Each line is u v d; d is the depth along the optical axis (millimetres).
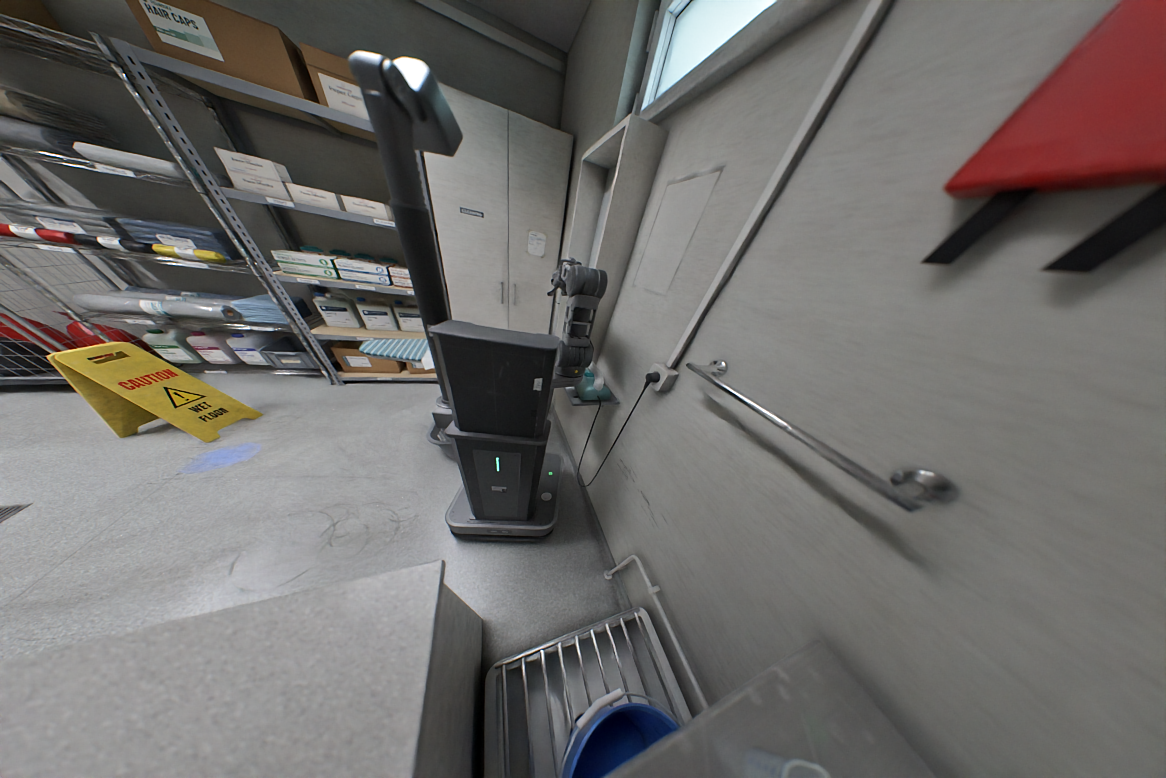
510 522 1002
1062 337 209
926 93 267
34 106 923
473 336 419
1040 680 225
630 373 878
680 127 600
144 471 1126
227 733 223
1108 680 200
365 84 296
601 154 819
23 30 780
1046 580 220
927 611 284
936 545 276
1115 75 170
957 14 247
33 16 867
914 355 283
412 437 1590
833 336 350
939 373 268
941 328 265
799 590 407
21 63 990
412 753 231
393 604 317
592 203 1000
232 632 274
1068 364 208
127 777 200
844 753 277
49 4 931
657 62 765
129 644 255
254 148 1280
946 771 277
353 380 2006
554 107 1457
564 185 1382
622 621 774
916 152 275
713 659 586
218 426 1343
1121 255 188
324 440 1449
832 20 334
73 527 915
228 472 1190
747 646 500
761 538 462
